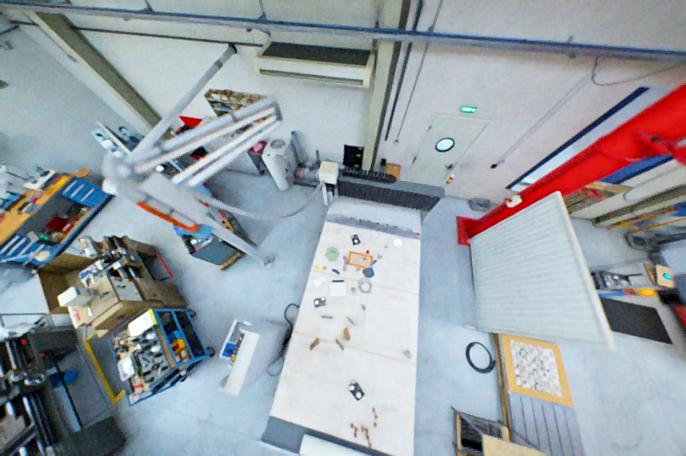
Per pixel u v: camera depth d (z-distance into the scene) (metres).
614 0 1.816
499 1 1.970
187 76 3.772
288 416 2.461
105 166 1.328
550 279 2.415
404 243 3.497
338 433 2.383
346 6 2.415
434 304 3.757
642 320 3.566
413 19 2.222
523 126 3.003
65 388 2.994
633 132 1.877
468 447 2.739
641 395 3.101
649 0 1.775
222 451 2.887
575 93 2.481
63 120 4.354
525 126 2.996
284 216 2.959
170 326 3.075
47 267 3.018
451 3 2.053
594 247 4.227
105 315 2.612
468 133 3.302
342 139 4.320
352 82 2.608
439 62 2.523
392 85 2.980
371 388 2.575
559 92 2.526
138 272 3.463
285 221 4.639
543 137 3.085
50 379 3.160
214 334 3.583
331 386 2.591
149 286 3.285
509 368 3.130
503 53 2.311
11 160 3.820
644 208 3.724
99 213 4.824
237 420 3.040
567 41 2.108
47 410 2.684
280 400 2.533
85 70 4.186
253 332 2.305
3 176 3.769
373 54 2.664
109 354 3.466
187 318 3.461
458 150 3.645
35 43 3.831
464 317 3.647
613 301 3.719
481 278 3.659
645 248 4.139
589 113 2.660
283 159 4.538
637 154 1.938
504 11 2.022
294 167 5.195
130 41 3.405
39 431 2.494
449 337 3.504
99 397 3.195
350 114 3.727
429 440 2.906
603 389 3.142
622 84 2.323
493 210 3.643
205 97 3.832
